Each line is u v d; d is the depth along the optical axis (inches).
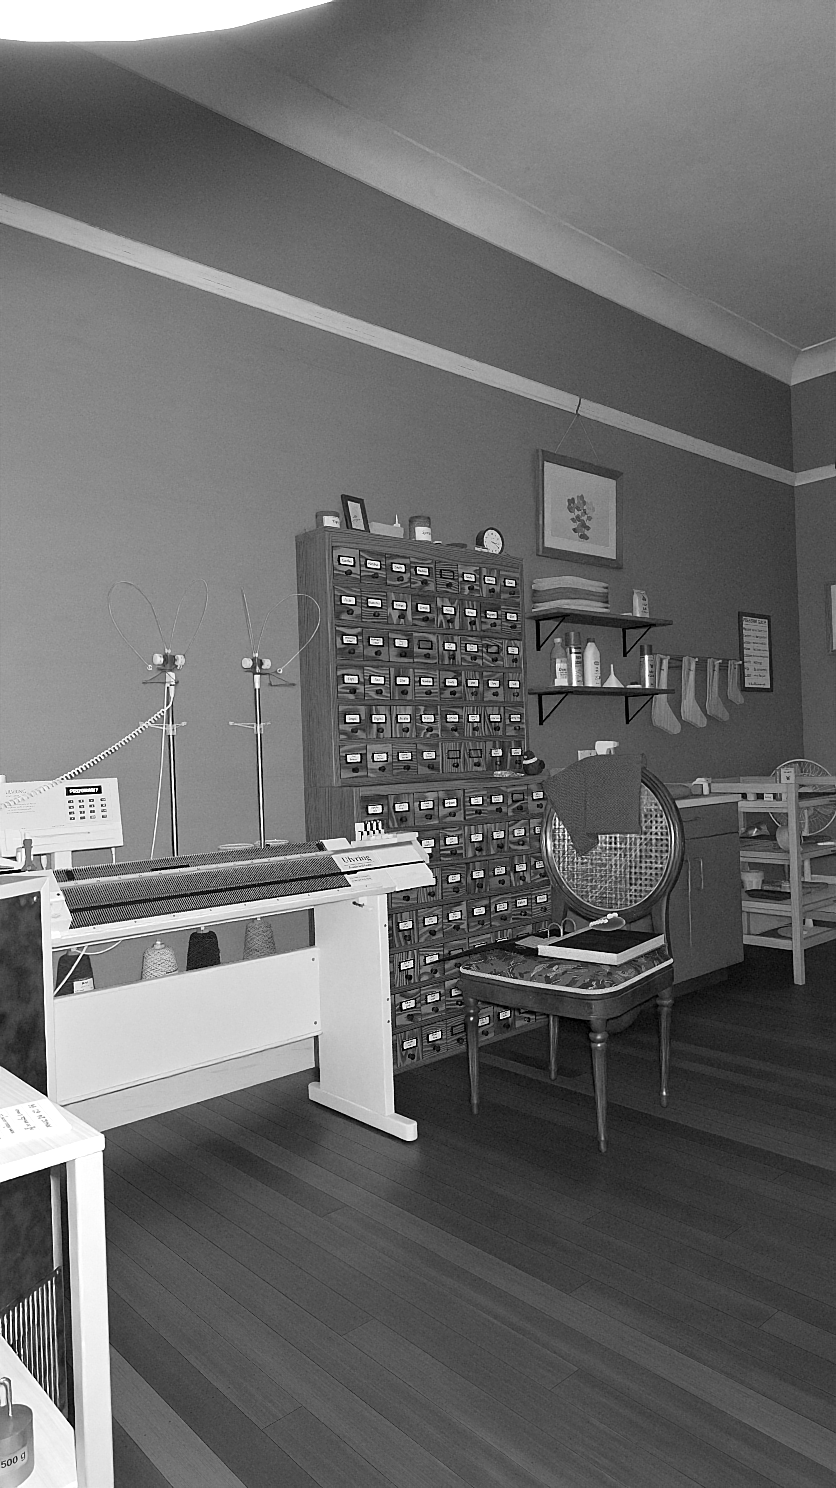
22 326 101.33
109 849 106.23
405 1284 72.01
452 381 144.06
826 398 209.84
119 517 108.04
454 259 145.03
